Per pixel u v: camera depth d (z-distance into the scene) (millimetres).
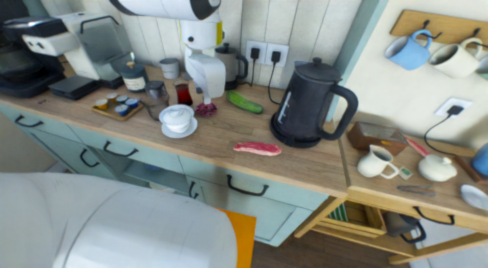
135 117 582
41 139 885
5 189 70
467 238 674
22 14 548
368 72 657
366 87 697
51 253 74
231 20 638
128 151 649
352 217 1014
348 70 521
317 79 390
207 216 158
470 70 496
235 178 563
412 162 650
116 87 693
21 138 1080
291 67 697
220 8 620
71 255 121
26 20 491
